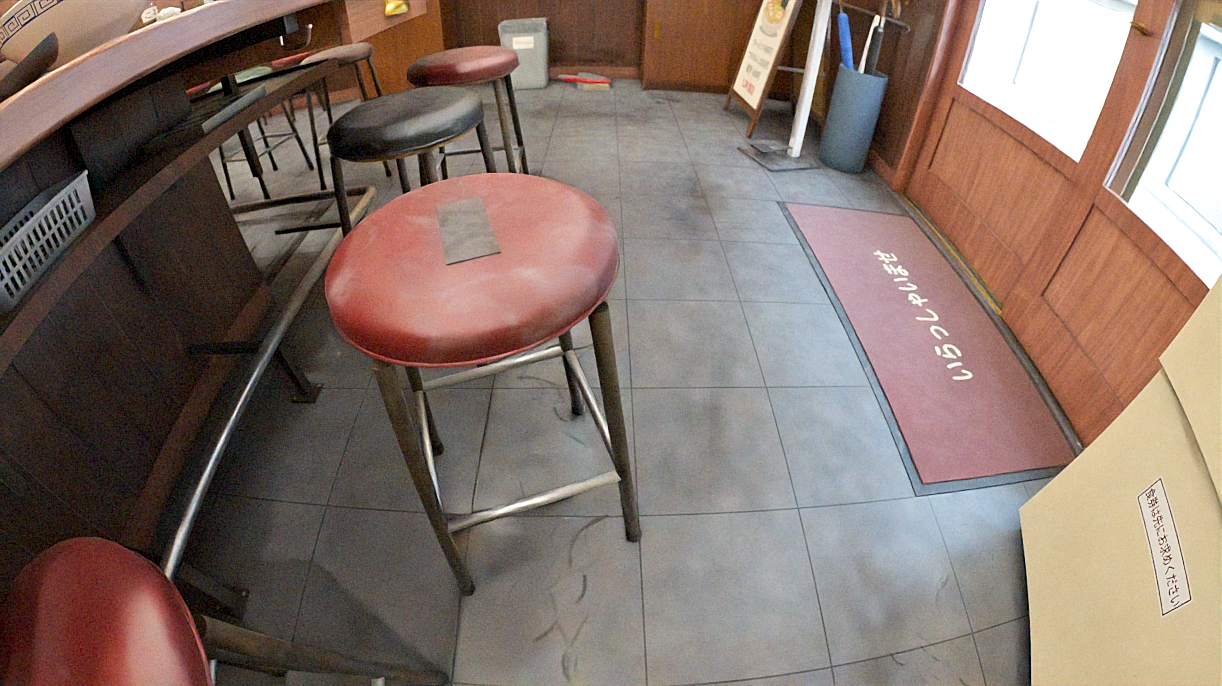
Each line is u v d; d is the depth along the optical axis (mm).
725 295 1270
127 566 210
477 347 382
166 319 790
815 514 849
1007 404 1033
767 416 1002
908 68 1569
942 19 1273
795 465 921
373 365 407
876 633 692
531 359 809
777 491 882
